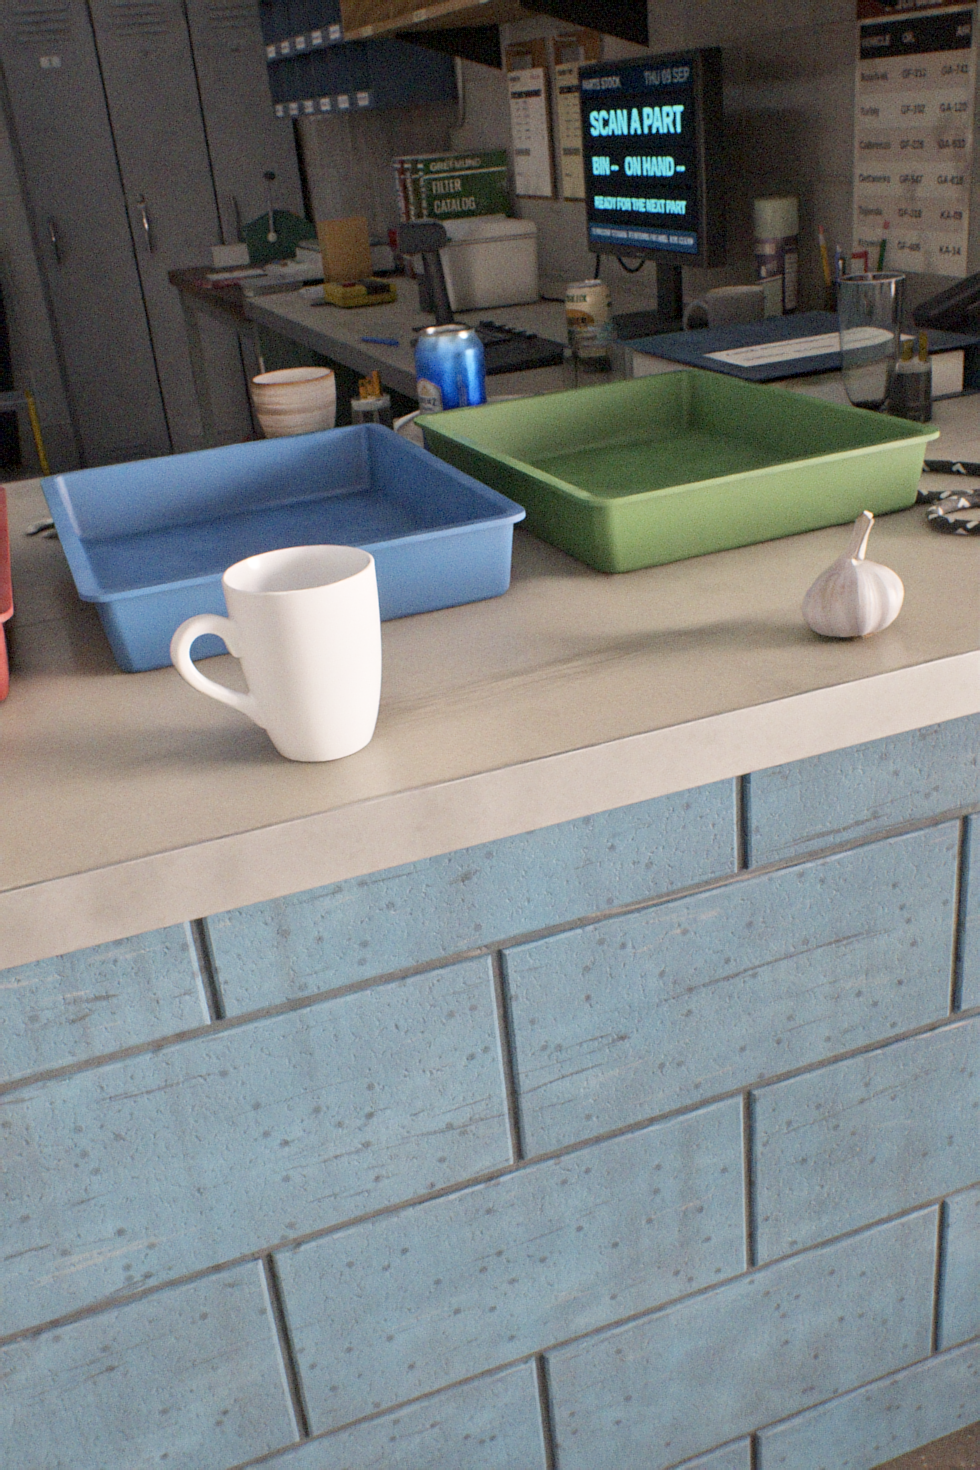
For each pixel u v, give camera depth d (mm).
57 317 4759
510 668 836
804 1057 1153
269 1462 1104
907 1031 1193
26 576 1110
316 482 1232
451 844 715
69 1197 948
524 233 2684
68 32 4468
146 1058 932
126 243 4753
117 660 879
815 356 1373
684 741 744
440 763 723
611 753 730
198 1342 1033
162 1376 1033
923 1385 1379
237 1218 1005
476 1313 1125
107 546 1155
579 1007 1049
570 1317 1165
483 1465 1193
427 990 993
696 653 831
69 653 932
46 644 953
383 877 946
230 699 720
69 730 810
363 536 1113
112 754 772
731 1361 1261
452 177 3102
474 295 2692
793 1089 1163
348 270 3422
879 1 1831
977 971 1192
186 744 776
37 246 4794
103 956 893
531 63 2924
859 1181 1235
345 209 4578
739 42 2218
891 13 1853
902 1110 1221
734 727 752
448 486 1045
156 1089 943
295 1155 1004
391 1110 1020
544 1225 1117
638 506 955
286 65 4065
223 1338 1040
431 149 3672
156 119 4649
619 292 2769
